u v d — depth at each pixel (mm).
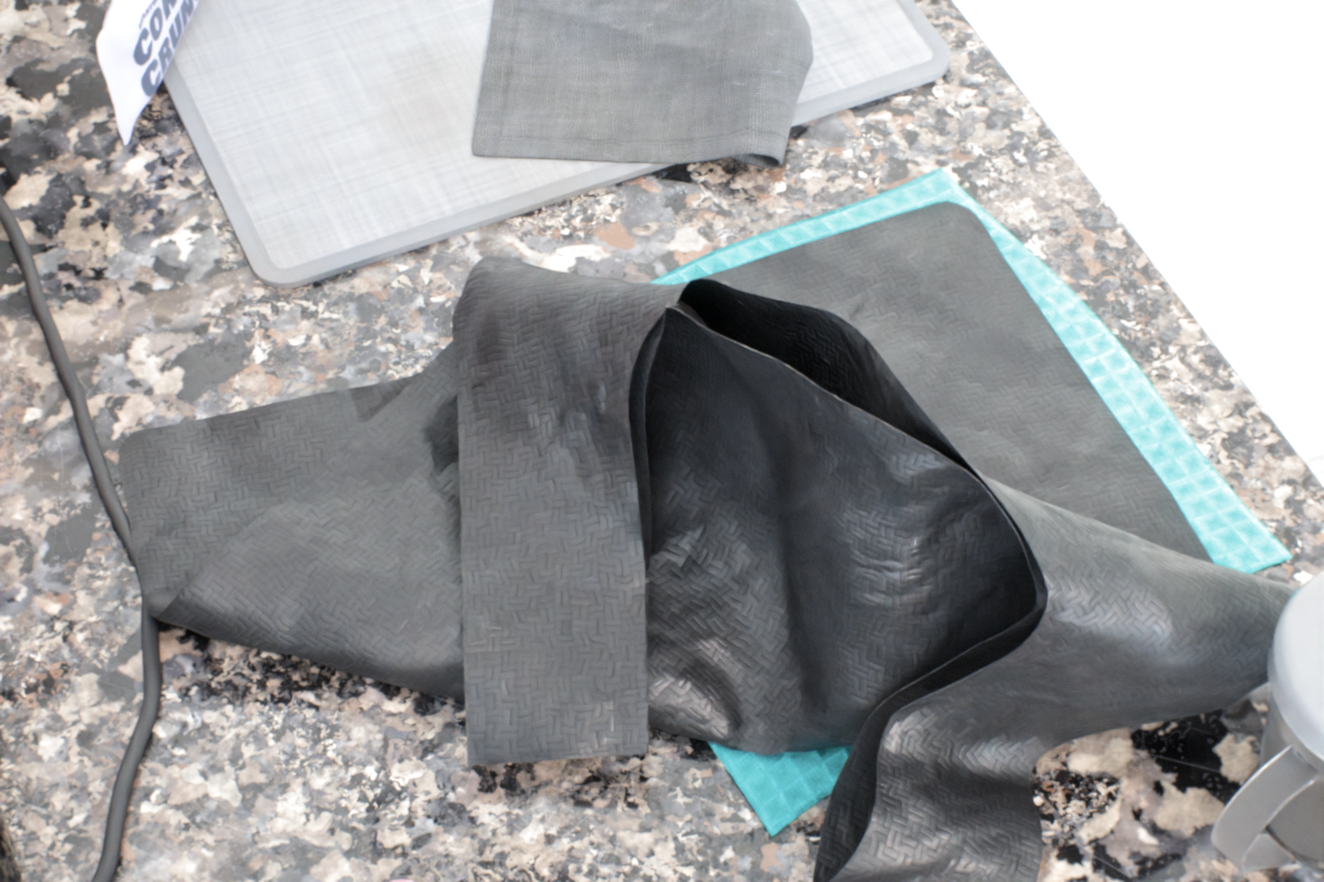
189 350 968
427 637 859
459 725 866
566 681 849
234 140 1031
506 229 1006
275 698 873
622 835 841
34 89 1054
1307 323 1906
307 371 962
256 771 855
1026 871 799
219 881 830
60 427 945
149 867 833
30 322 977
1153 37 1570
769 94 1023
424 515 890
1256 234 1785
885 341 958
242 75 1054
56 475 932
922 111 1046
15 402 953
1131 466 924
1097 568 777
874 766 824
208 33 1069
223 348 969
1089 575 773
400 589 867
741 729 857
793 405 807
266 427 940
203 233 1005
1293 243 1815
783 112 1023
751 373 825
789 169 1026
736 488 879
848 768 818
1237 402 952
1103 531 794
